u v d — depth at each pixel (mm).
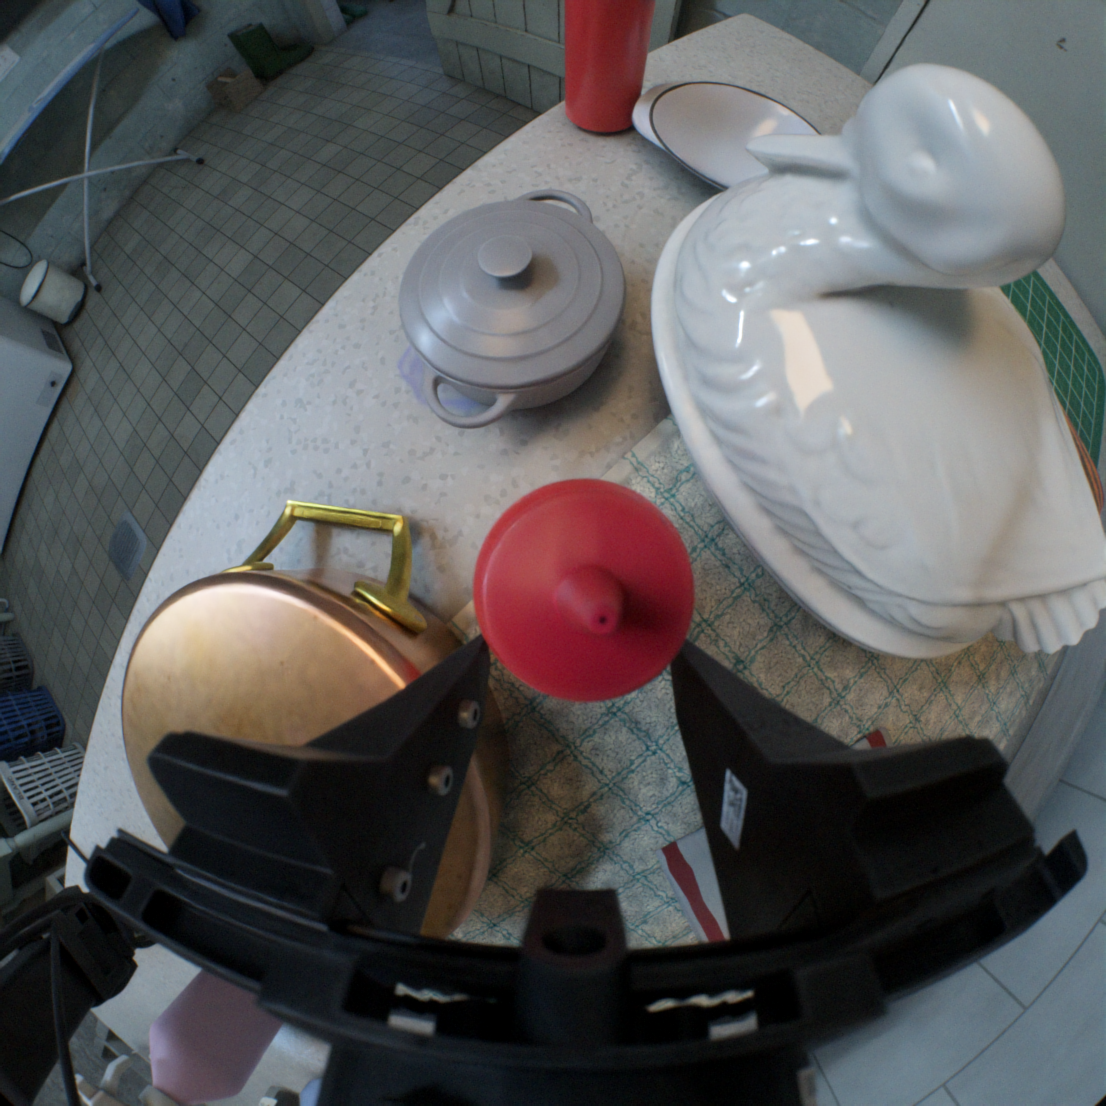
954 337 116
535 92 1077
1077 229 193
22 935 69
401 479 248
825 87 251
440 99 1191
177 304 1187
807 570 157
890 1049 143
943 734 234
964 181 55
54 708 1139
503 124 1182
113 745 247
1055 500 113
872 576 132
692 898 223
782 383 128
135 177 1155
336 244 1178
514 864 237
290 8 956
